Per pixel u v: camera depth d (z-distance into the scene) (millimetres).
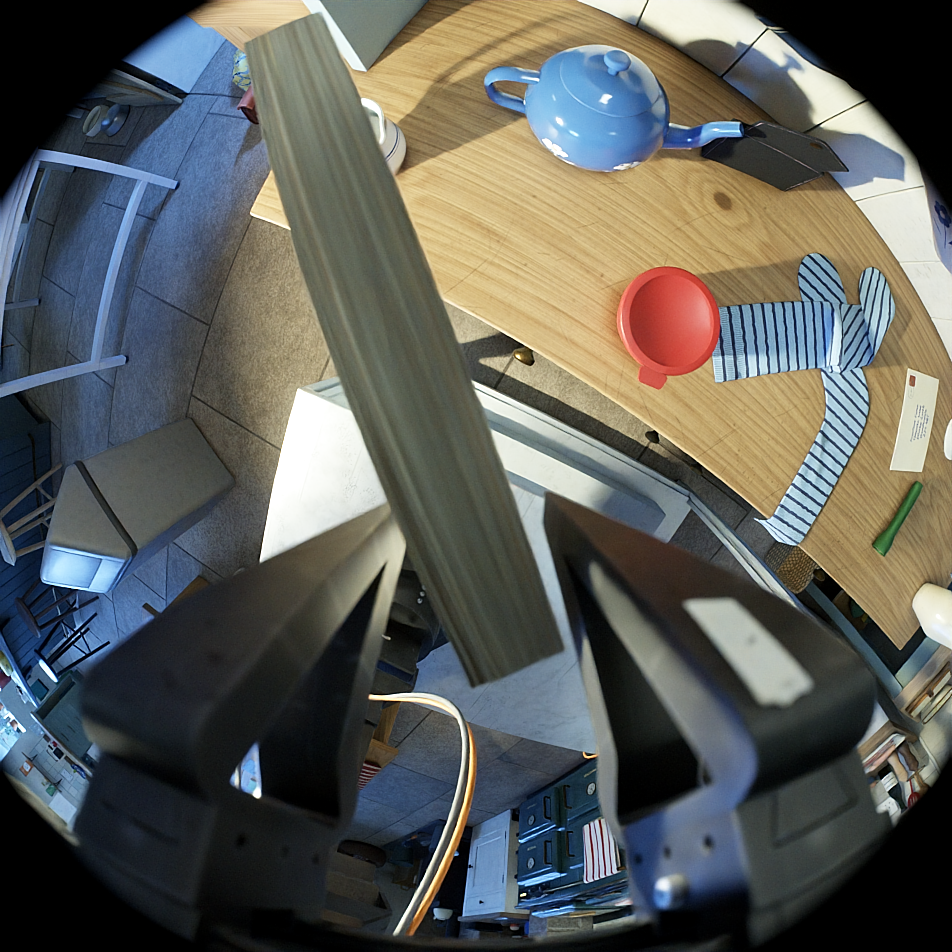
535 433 1169
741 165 273
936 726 613
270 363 1304
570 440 1166
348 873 185
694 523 1385
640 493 1206
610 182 320
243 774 1158
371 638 73
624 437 1294
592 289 367
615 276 359
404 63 275
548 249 356
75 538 747
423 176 335
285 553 61
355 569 65
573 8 222
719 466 421
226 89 858
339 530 72
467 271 372
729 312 353
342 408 477
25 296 1206
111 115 802
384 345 66
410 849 2898
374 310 64
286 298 1212
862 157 186
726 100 250
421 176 335
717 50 194
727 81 235
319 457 504
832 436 384
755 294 342
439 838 2413
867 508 414
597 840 1363
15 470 1285
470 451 70
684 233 330
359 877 185
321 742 56
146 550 1055
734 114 256
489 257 365
